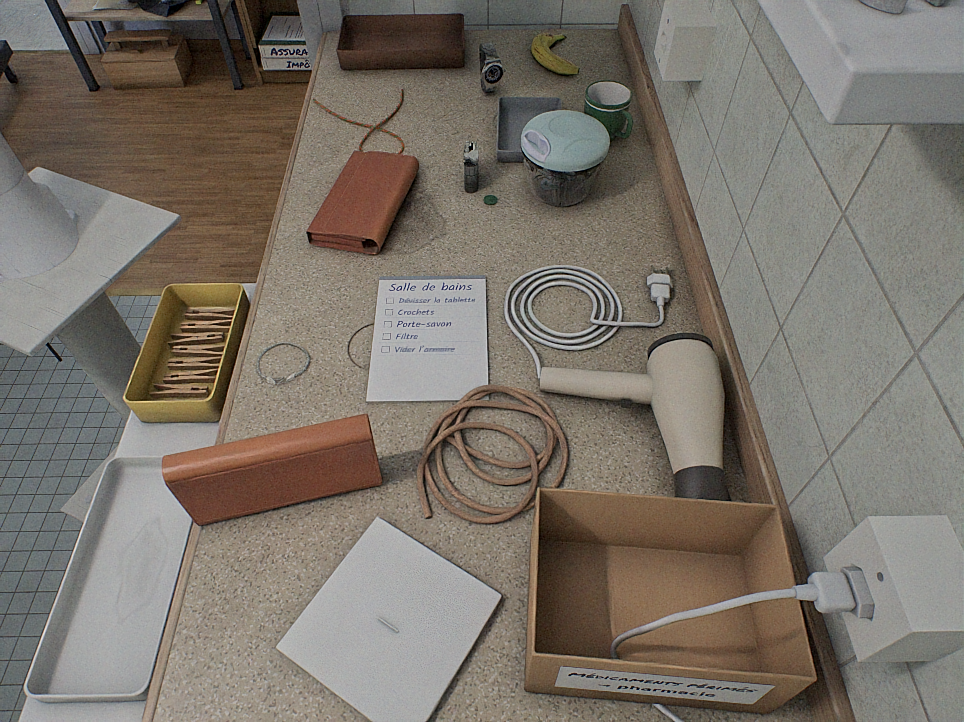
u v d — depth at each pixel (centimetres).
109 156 259.1
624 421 79.4
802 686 52.7
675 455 71.6
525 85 124.2
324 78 125.8
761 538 63.8
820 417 60.9
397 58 125.6
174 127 270.9
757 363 74.3
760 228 73.1
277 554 69.5
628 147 112.4
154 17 266.3
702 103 91.1
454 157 110.8
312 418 79.7
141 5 267.3
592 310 90.1
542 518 66.3
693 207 95.4
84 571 73.0
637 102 120.7
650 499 61.6
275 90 287.5
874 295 52.4
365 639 63.2
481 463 76.0
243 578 68.0
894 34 21.1
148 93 286.2
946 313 44.4
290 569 68.5
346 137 114.3
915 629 40.2
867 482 53.7
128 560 73.9
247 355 85.5
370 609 64.9
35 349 100.2
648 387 76.3
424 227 100.3
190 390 86.5
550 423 77.6
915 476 47.8
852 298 55.5
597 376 78.1
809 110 62.1
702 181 91.5
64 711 65.0
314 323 88.8
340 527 71.3
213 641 64.2
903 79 20.2
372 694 60.3
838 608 44.4
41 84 290.6
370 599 65.5
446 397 81.0
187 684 61.9
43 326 102.4
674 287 92.7
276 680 62.1
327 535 70.7
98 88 287.7
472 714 60.4
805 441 63.7
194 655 63.5
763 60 71.8
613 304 90.1
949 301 44.1
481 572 68.3
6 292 106.8
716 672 51.8
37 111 278.0
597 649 62.9
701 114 91.5
